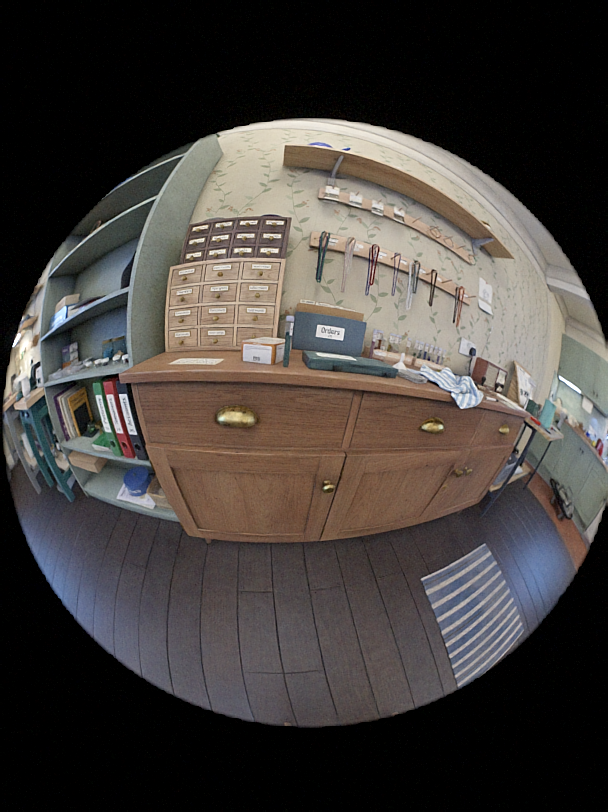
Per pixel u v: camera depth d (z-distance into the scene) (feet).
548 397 4.102
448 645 0.831
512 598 0.967
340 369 1.314
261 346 1.249
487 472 2.373
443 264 1.952
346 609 1.795
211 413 1.323
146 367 1.079
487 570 1.881
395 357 2.370
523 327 2.520
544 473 4.203
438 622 1.320
